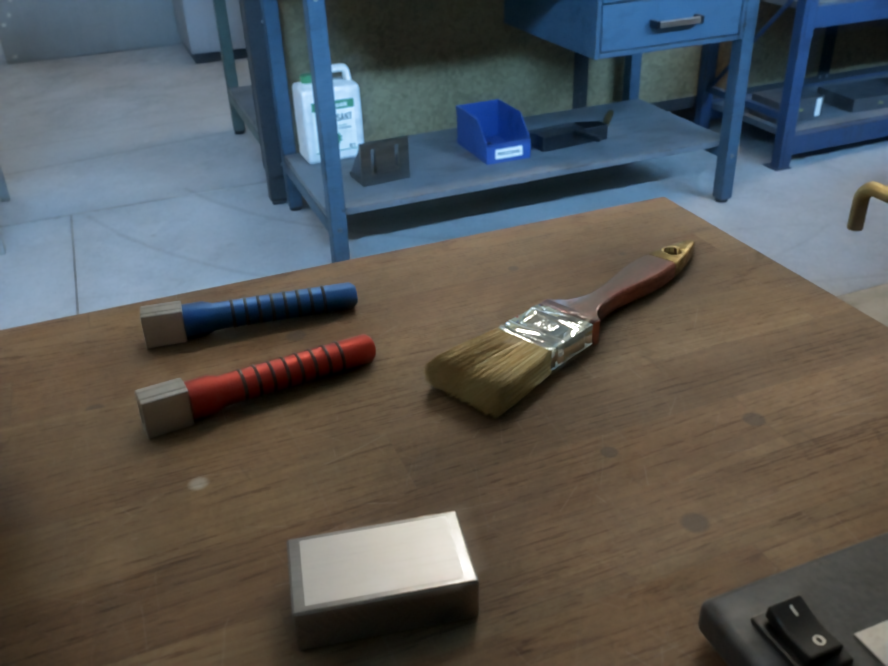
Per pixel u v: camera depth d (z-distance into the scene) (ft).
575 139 9.041
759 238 8.487
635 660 1.033
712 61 10.810
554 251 2.008
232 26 15.456
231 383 1.482
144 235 9.112
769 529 1.212
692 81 11.012
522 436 1.414
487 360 1.500
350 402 1.515
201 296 1.880
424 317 1.764
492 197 9.660
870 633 0.969
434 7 9.335
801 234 8.530
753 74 11.315
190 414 1.460
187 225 9.299
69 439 1.453
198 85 14.375
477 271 1.934
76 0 16.153
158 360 1.659
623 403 1.482
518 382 1.473
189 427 1.470
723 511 1.246
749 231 8.635
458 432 1.430
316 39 6.887
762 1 10.845
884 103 10.616
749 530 1.211
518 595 1.126
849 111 10.558
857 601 1.015
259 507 1.290
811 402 1.465
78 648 1.079
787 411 1.445
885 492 1.268
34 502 1.319
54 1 16.028
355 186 8.300
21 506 1.312
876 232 8.505
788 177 9.845
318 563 1.098
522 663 1.035
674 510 1.252
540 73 10.167
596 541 1.204
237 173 10.641
